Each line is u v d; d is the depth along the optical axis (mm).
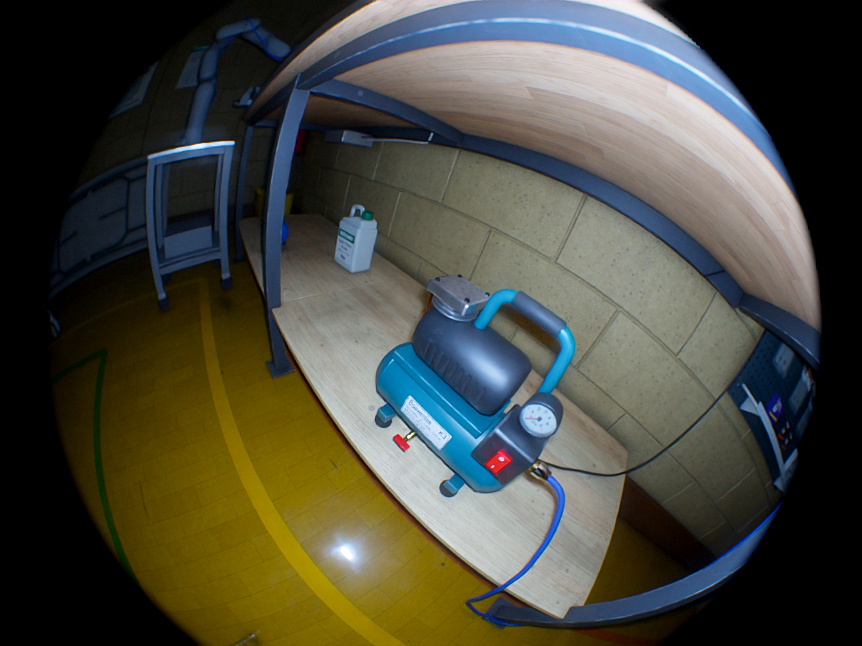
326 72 191
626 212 411
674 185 193
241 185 854
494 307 273
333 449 569
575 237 546
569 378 656
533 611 218
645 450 500
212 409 487
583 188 464
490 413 275
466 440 302
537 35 61
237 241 1029
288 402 625
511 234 669
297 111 294
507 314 751
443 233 829
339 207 1231
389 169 910
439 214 816
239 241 1039
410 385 351
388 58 194
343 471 531
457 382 284
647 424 494
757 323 192
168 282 743
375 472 350
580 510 353
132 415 288
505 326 767
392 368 368
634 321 492
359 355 539
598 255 518
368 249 814
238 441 464
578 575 227
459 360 279
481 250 755
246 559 246
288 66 189
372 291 777
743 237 108
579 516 340
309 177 1429
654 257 412
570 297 603
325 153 1223
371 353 556
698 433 362
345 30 108
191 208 1116
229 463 408
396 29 100
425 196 832
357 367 509
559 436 515
